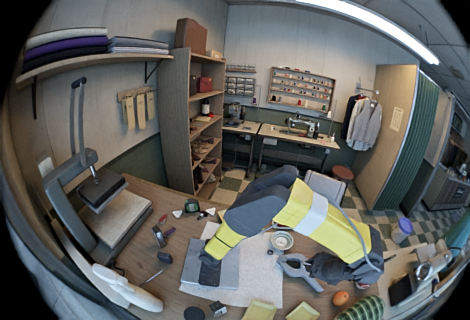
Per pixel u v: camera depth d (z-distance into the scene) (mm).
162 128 1248
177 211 691
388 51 1541
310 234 221
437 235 1024
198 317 266
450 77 755
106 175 504
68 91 382
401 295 245
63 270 157
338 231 197
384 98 1656
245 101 2551
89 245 334
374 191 1754
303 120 2154
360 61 1819
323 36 1808
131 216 529
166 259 432
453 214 1182
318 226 209
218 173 2332
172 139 1275
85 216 435
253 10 1824
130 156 974
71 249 256
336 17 1578
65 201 260
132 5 507
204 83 1525
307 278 423
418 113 1073
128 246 466
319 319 283
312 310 314
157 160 1314
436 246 283
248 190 283
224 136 2903
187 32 920
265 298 381
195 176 1515
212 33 1709
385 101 1637
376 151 1862
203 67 1707
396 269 453
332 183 1134
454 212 1217
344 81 2050
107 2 320
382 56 1633
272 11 1782
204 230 627
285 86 2304
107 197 434
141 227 571
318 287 382
